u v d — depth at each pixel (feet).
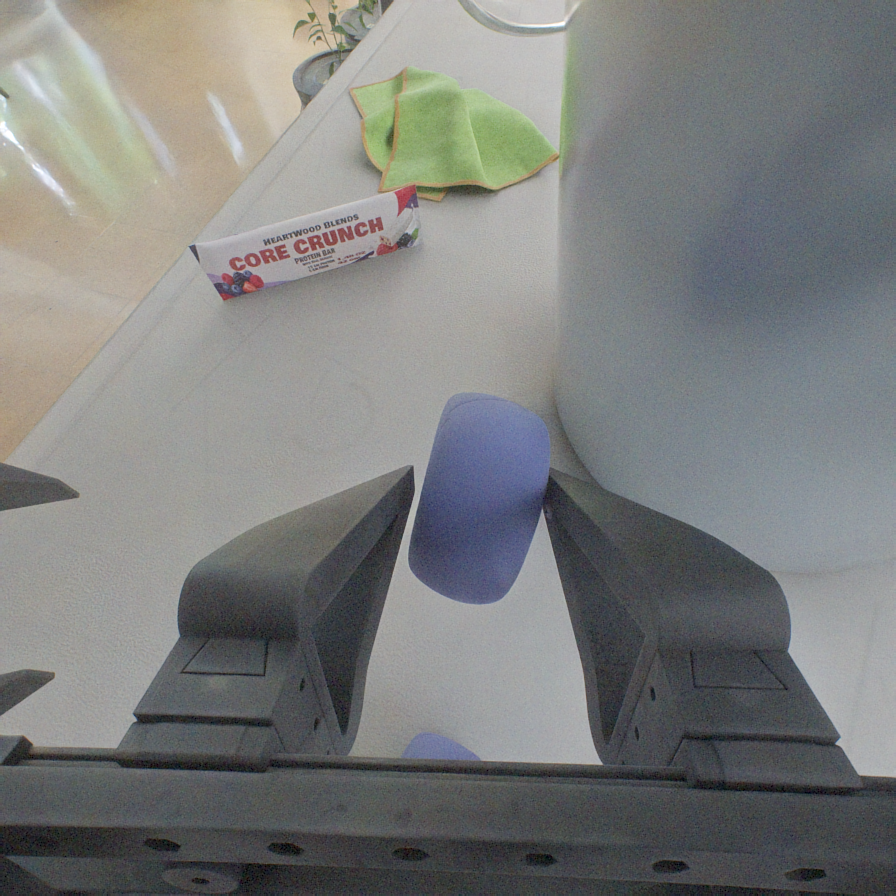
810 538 0.541
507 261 1.094
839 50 0.217
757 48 0.241
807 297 0.303
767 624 0.225
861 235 0.259
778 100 0.246
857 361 0.315
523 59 1.534
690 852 0.169
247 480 0.869
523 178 1.229
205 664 0.228
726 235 0.315
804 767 0.188
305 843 0.180
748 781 0.186
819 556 0.589
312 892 0.222
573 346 0.619
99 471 0.900
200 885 0.212
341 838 0.176
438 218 1.185
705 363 0.407
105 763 0.205
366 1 5.009
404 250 1.137
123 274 4.935
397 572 0.769
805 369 0.344
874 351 0.303
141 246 5.135
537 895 0.220
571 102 0.419
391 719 0.669
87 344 4.490
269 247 1.007
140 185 5.684
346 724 0.326
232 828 0.176
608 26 0.322
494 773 0.200
